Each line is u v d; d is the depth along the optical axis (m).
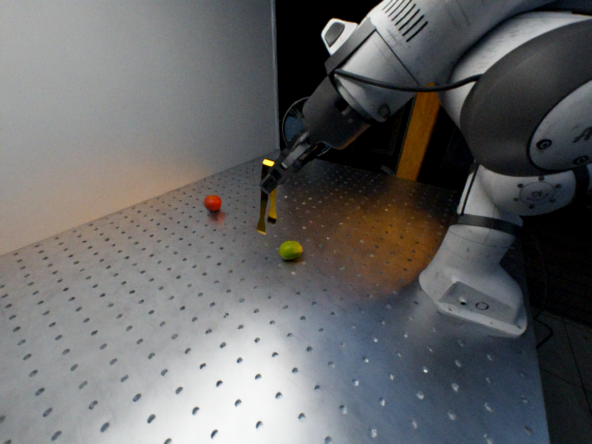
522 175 0.182
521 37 0.161
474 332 0.501
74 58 0.700
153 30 0.833
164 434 0.363
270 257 0.702
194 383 0.422
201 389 0.414
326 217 0.889
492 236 0.446
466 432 0.364
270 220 0.446
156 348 0.475
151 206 0.967
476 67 0.185
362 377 0.429
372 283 0.616
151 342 0.486
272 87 1.386
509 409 0.388
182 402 0.398
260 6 1.146
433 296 0.567
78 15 0.678
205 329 0.510
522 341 0.484
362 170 1.292
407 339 0.489
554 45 0.133
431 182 3.256
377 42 0.198
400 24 0.188
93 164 0.820
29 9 0.607
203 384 0.421
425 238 0.777
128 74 0.817
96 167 0.830
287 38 4.976
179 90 0.971
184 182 1.127
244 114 1.284
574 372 1.225
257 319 0.529
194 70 0.993
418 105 1.439
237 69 1.158
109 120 0.816
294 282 0.620
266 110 1.408
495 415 0.382
